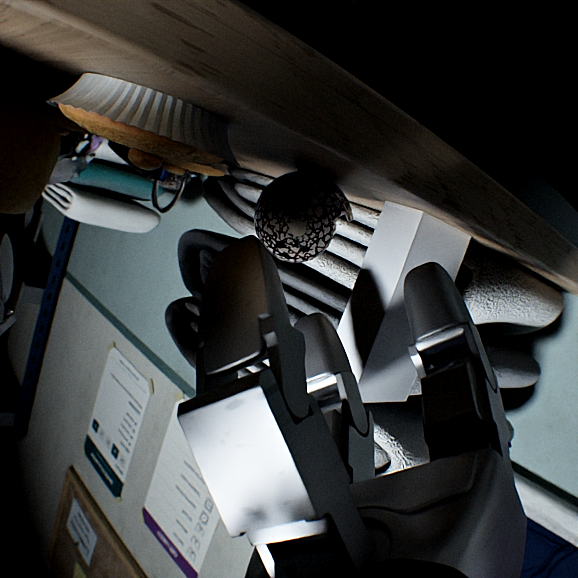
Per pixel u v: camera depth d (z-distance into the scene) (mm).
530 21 619
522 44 624
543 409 552
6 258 256
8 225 300
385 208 269
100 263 1318
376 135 172
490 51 656
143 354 1116
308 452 121
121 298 1215
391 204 267
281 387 123
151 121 151
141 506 1051
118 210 842
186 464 962
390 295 259
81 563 1189
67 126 293
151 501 1025
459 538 121
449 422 175
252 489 120
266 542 126
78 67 156
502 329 471
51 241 1587
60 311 1458
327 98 152
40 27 107
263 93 137
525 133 611
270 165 325
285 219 232
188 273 540
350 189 288
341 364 228
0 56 186
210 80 126
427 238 263
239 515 122
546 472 537
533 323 450
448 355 210
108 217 838
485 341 482
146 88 154
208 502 905
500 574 122
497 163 303
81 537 1199
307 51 142
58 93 279
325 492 120
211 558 883
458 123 263
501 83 640
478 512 129
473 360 195
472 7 682
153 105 154
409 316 211
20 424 1497
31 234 313
